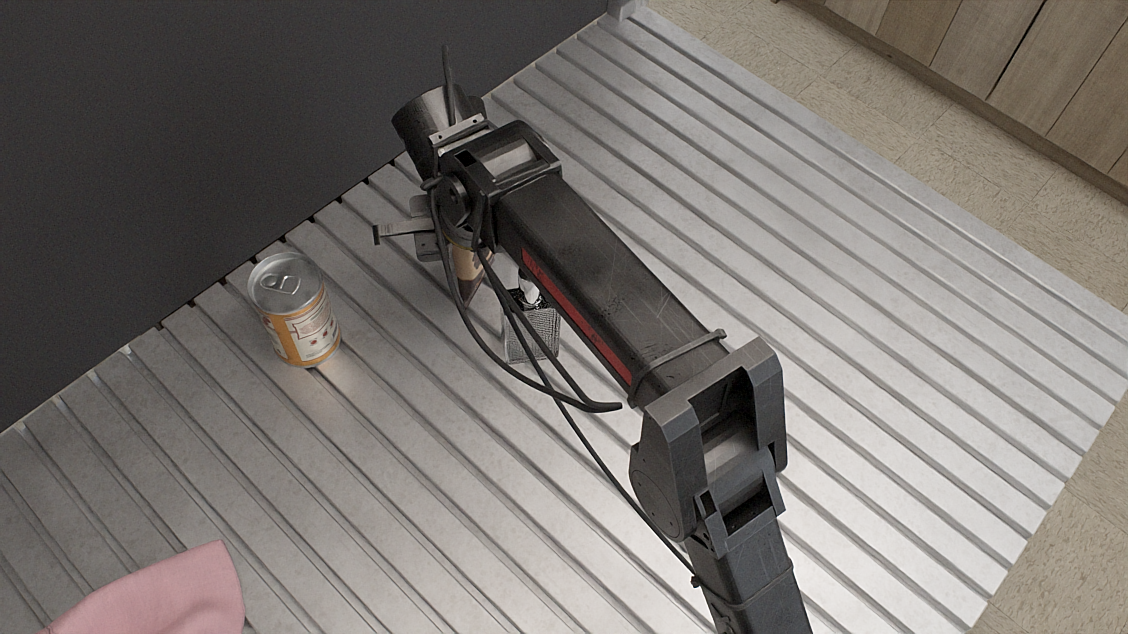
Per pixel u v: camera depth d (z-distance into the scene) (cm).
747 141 114.3
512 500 87.5
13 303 79.7
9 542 82.5
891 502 89.0
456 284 100.4
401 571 83.0
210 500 85.7
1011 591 161.0
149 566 80.6
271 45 84.1
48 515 84.1
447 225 71.9
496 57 113.0
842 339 99.0
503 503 87.1
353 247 102.5
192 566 81.0
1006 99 211.4
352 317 97.5
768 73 230.8
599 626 81.2
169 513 84.8
